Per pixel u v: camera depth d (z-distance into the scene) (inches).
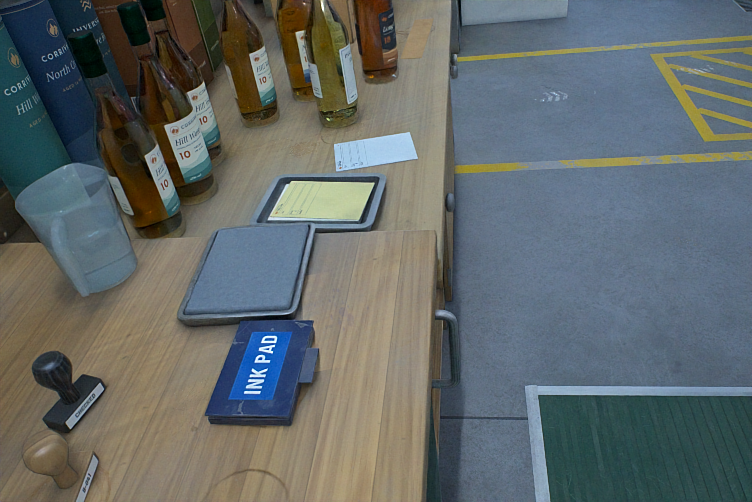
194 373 22.72
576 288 71.80
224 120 47.39
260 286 25.03
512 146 99.11
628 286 71.00
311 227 28.07
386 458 18.94
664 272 72.08
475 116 108.85
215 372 22.63
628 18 136.95
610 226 80.02
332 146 41.90
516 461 55.36
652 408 57.73
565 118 104.27
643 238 77.34
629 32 130.53
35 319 26.31
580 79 115.45
